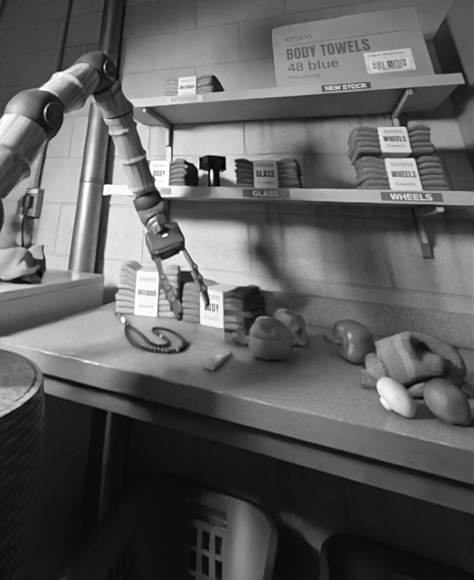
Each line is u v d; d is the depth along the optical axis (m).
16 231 1.656
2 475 0.379
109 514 0.899
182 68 1.679
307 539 0.943
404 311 1.033
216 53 1.638
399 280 1.083
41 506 0.911
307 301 1.126
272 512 0.987
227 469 1.056
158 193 1.021
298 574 0.924
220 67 1.601
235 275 1.252
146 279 1.125
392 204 1.077
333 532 0.931
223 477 1.053
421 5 1.383
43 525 0.910
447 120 1.201
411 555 0.837
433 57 1.294
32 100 0.689
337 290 1.128
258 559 0.898
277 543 0.850
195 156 1.483
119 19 1.859
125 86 1.755
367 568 0.844
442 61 1.242
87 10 2.075
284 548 0.951
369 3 1.468
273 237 1.254
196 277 0.848
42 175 1.727
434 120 1.215
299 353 0.830
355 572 0.842
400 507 0.906
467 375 0.758
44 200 1.666
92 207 1.458
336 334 0.833
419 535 0.877
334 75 1.127
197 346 0.832
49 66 2.007
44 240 1.583
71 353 0.735
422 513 0.889
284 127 1.391
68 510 0.995
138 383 0.651
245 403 0.583
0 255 1.018
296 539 0.950
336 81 1.117
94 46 1.940
